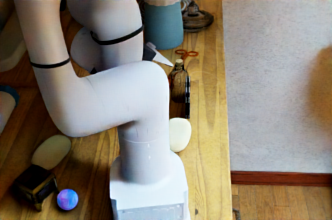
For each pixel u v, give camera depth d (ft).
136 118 2.230
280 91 5.715
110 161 3.047
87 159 3.070
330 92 5.669
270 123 6.032
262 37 5.282
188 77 3.393
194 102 3.495
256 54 5.423
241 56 5.454
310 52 5.354
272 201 6.452
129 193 2.500
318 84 5.612
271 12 5.088
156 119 2.265
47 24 1.864
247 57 5.456
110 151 3.120
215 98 3.523
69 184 2.905
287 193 6.561
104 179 2.926
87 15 2.348
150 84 2.170
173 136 3.056
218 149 3.094
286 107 5.857
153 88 2.178
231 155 6.427
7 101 3.345
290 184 6.630
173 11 3.910
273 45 5.334
